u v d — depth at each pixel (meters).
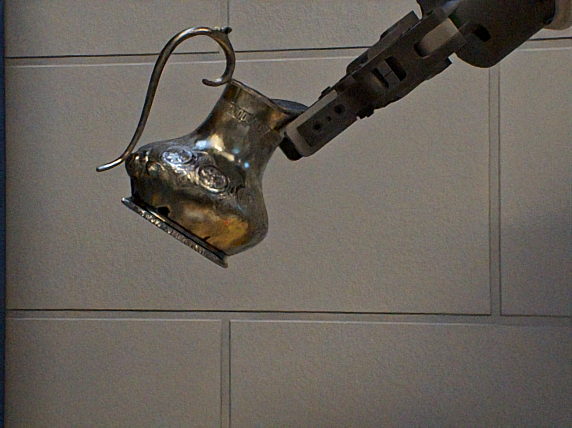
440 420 0.796
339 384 0.810
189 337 0.833
